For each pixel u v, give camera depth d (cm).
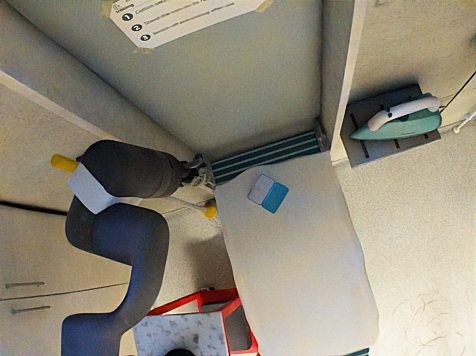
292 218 100.8
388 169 183.5
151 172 45.6
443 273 167.2
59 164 63.4
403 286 170.3
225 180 106.4
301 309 95.3
